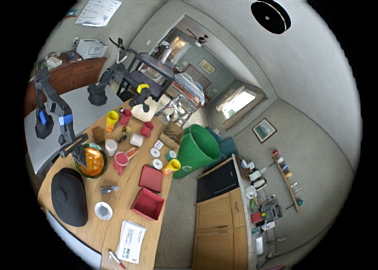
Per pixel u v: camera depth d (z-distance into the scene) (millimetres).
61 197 91
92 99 647
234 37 1503
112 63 1634
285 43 597
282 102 1858
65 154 148
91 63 762
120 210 350
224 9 822
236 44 1583
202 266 469
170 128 1103
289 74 1002
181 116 2025
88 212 210
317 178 558
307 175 739
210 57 4801
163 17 1329
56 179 115
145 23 1381
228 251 530
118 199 386
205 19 1345
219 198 1210
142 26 1408
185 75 4915
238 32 1238
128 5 603
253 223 697
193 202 1521
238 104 3613
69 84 579
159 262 466
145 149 745
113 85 1881
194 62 5019
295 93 1173
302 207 528
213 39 2499
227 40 1565
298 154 1048
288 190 888
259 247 502
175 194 1427
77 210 132
